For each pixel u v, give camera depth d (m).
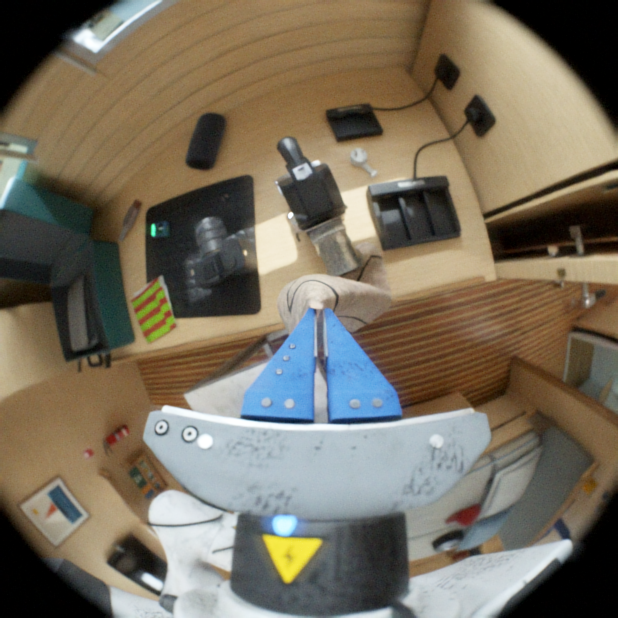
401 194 0.401
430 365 1.255
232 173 0.480
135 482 1.086
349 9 0.146
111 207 0.559
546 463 0.544
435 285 0.445
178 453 0.061
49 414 0.660
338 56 0.323
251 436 0.070
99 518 0.595
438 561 1.126
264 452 0.065
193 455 0.061
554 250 0.228
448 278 0.437
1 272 0.259
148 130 0.382
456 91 0.259
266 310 0.512
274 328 0.496
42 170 0.214
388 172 0.425
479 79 0.169
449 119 0.354
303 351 0.111
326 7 0.143
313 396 0.089
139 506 1.006
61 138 0.190
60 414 0.751
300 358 0.106
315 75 0.392
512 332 1.121
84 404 0.989
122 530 0.699
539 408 0.775
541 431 0.624
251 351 1.041
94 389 1.125
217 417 0.083
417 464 0.057
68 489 0.510
